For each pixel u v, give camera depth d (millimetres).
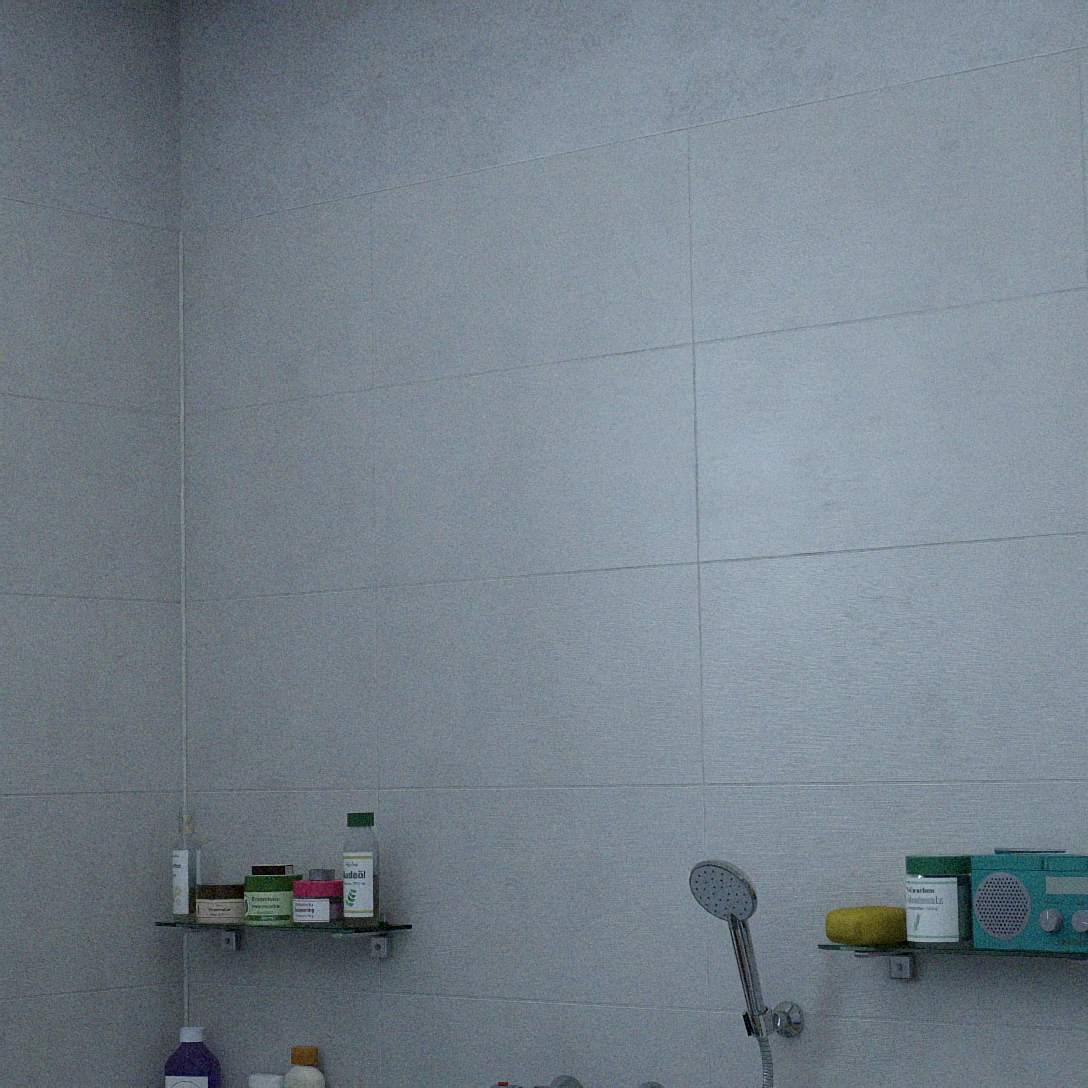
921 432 3433
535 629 3825
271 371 4194
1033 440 3329
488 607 3884
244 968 4164
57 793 4071
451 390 3951
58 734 4080
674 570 3673
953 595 3390
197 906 4075
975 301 3392
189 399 4311
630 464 3731
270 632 4166
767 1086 3462
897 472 3453
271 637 4164
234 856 4191
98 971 4109
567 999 3753
